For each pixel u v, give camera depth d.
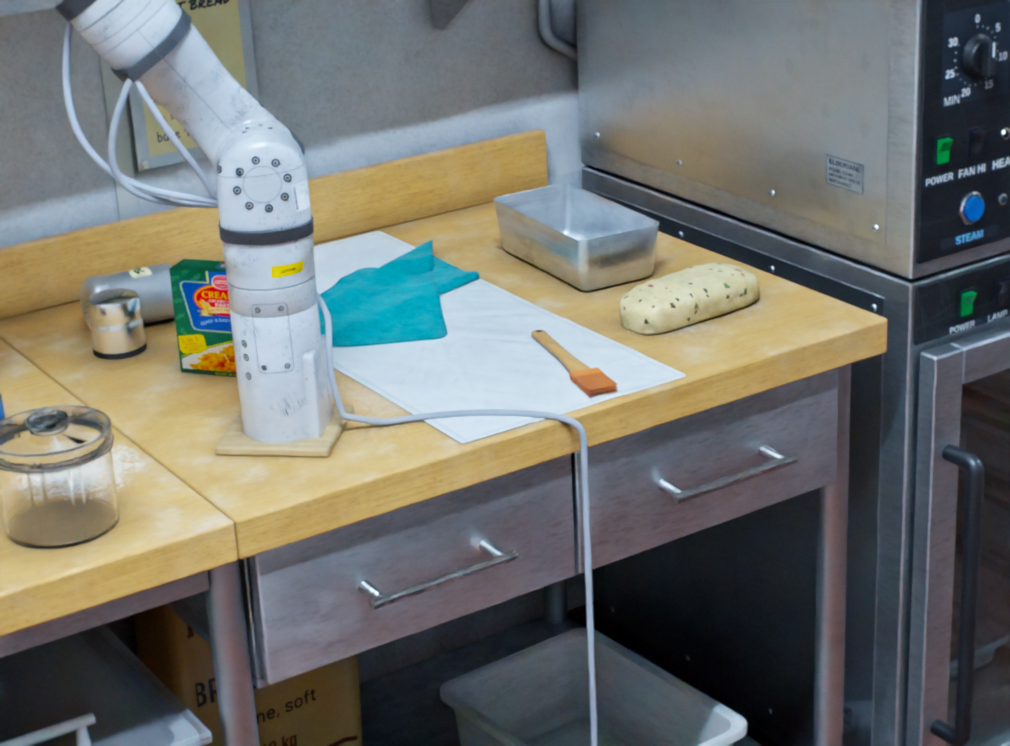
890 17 2.334
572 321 2.413
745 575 2.870
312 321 2.066
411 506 2.076
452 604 2.146
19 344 2.430
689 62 2.680
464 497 2.112
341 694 2.726
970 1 2.331
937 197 2.397
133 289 2.425
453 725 2.876
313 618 2.048
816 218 2.539
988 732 2.816
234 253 2.013
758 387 2.286
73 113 1.989
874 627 2.647
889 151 2.395
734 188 2.666
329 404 2.133
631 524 2.259
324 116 2.746
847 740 2.760
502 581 2.176
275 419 2.080
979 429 3.485
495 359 2.306
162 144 2.612
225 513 1.961
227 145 1.998
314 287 2.064
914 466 2.525
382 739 2.849
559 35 2.926
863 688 2.700
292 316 2.043
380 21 2.751
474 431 2.112
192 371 2.310
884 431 2.533
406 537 2.084
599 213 2.642
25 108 2.501
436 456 2.061
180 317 2.287
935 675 2.620
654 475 2.256
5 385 2.305
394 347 2.354
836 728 2.595
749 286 2.419
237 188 1.980
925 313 2.446
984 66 2.349
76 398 2.260
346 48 2.734
